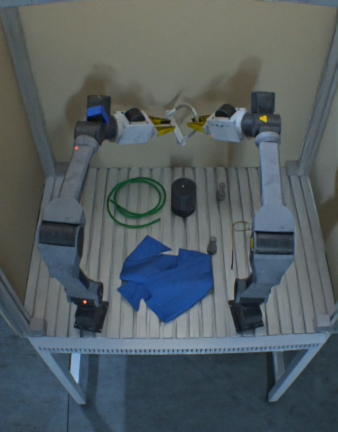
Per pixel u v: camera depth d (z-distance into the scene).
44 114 1.366
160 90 1.305
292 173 1.545
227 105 1.121
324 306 1.286
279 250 0.888
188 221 1.444
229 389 1.982
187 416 1.911
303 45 1.171
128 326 1.242
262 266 0.908
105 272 1.338
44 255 0.911
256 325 1.217
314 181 1.488
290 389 1.975
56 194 1.504
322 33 1.135
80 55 1.197
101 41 1.163
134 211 1.465
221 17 1.108
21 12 1.073
